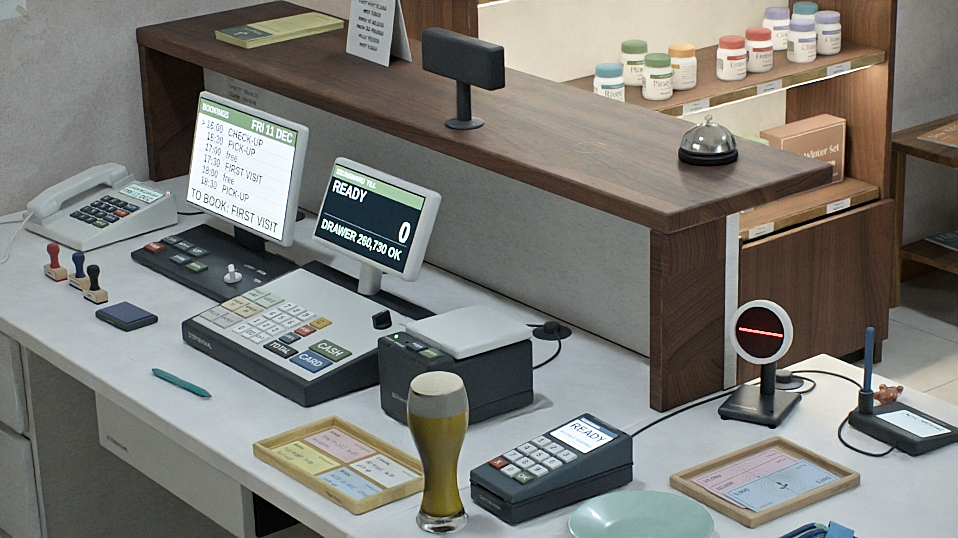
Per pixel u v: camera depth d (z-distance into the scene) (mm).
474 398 2751
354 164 3076
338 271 3141
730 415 2760
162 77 3763
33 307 3230
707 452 2673
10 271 3387
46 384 3244
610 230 2974
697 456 2663
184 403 2867
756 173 2832
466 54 3022
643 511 2498
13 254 3464
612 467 2560
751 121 4798
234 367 2968
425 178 3320
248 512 2769
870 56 4537
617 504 2506
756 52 4401
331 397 2858
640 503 2508
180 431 2792
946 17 5162
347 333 2947
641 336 2976
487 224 3213
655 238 2712
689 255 2743
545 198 3079
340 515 2535
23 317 3191
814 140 4618
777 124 4856
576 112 3138
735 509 2488
